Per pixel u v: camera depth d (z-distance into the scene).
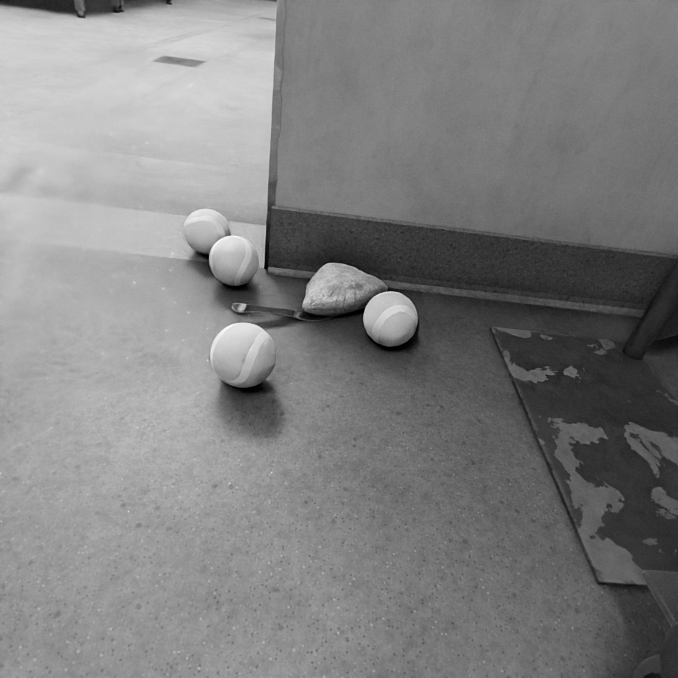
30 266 0.655
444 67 0.574
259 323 0.617
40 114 1.201
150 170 0.994
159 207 0.857
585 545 0.413
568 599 0.378
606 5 0.538
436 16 0.545
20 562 0.348
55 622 0.321
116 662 0.307
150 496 0.403
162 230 0.788
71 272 0.656
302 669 0.317
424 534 0.407
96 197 0.856
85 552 0.360
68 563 0.352
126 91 1.500
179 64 1.976
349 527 0.404
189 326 0.594
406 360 0.595
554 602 0.375
